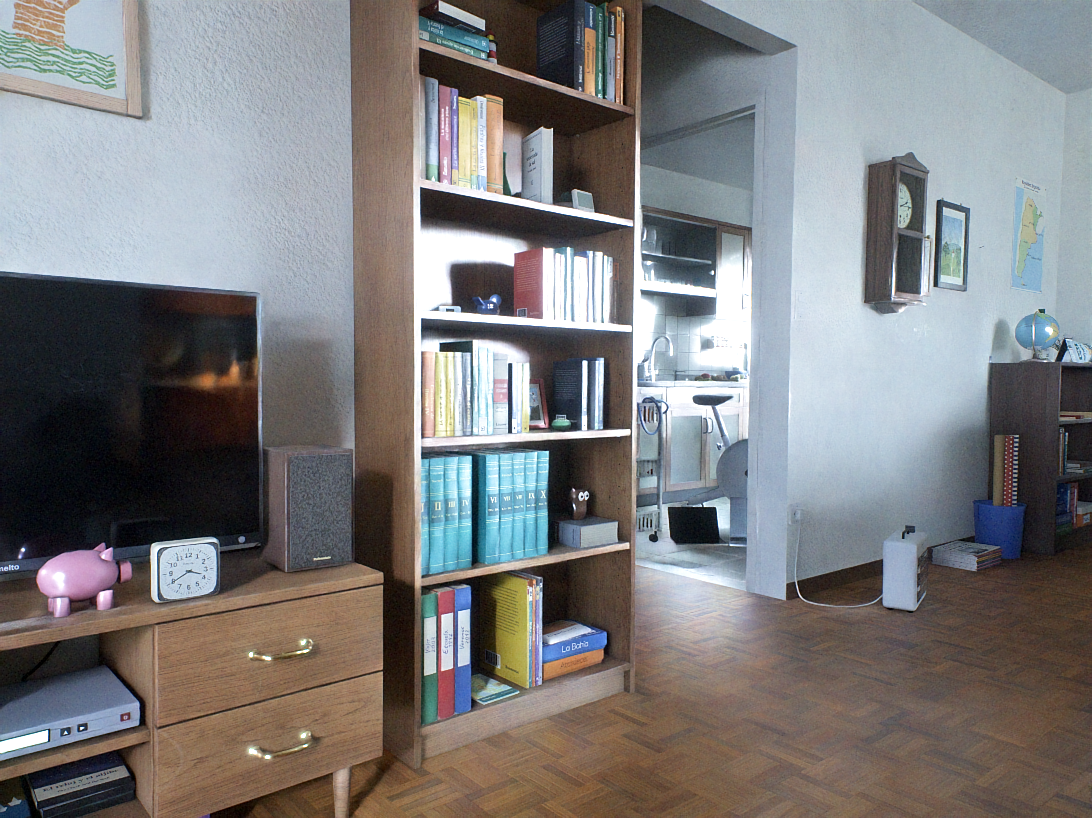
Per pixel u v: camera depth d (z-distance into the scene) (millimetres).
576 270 2194
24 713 1342
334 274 2012
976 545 4102
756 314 3393
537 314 2142
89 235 1673
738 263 6788
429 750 1916
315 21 1960
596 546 2237
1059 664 2614
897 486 3891
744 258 6826
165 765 1372
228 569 1643
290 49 1924
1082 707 2271
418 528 1843
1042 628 2996
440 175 1893
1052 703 2294
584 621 2452
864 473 3692
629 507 2295
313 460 1617
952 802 1744
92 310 1447
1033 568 3974
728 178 6916
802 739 2032
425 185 1828
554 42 2184
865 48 3543
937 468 4147
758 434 3406
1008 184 4541
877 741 2028
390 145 1871
